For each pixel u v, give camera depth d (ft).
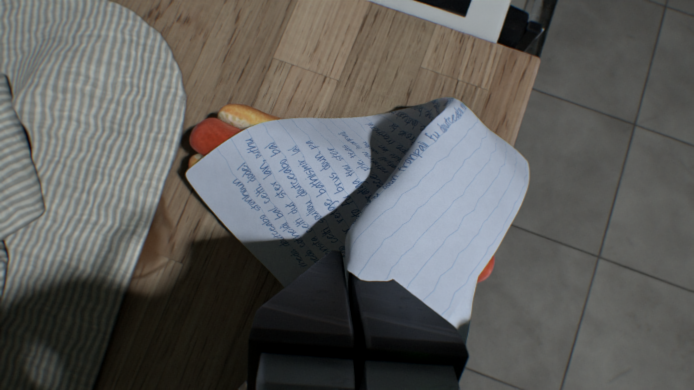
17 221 0.706
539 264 3.647
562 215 3.712
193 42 0.813
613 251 3.652
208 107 0.791
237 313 0.729
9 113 0.739
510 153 0.701
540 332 3.555
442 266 0.503
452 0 0.848
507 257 3.663
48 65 0.752
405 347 0.335
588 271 3.629
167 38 0.816
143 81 0.787
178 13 0.824
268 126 0.610
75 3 0.818
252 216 0.629
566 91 3.897
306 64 0.801
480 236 0.542
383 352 0.332
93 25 0.801
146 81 0.786
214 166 0.613
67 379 0.704
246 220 0.637
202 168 0.620
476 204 0.556
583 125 3.841
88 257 0.734
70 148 0.765
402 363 0.337
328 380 0.314
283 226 0.619
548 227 3.698
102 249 0.736
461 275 0.510
